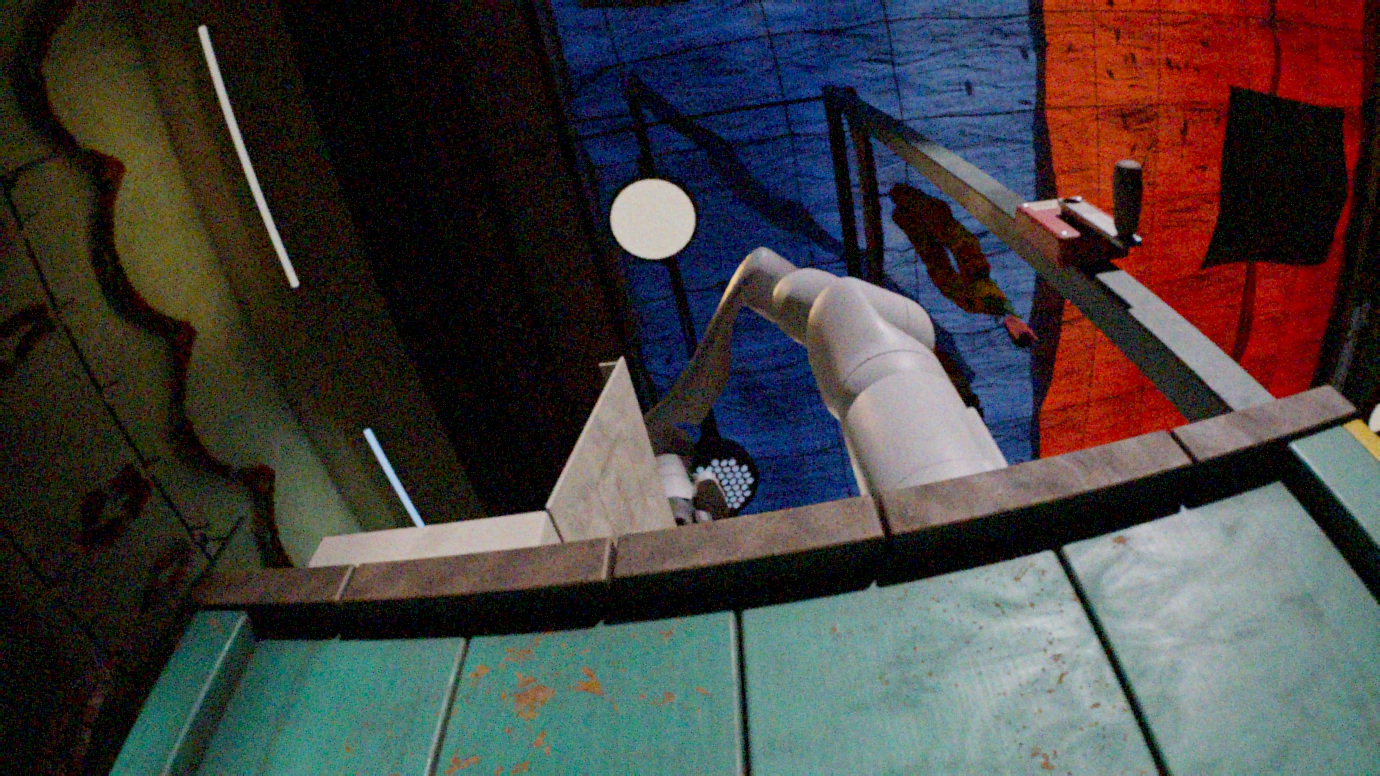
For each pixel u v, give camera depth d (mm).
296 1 1581
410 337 2216
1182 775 180
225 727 281
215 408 2272
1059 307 2402
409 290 2121
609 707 274
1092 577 273
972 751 220
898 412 423
